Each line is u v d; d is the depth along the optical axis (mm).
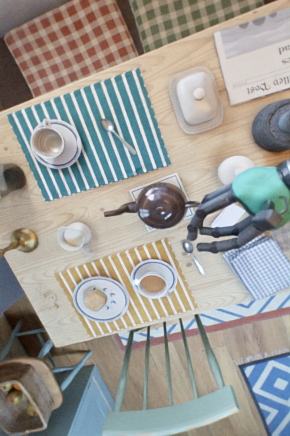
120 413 869
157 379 1870
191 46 650
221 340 1746
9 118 726
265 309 1655
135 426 818
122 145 724
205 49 650
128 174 743
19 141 741
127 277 831
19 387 1291
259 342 1729
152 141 715
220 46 639
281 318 1670
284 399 1829
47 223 804
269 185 305
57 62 929
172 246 795
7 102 1011
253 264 728
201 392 1873
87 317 862
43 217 800
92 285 839
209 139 706
